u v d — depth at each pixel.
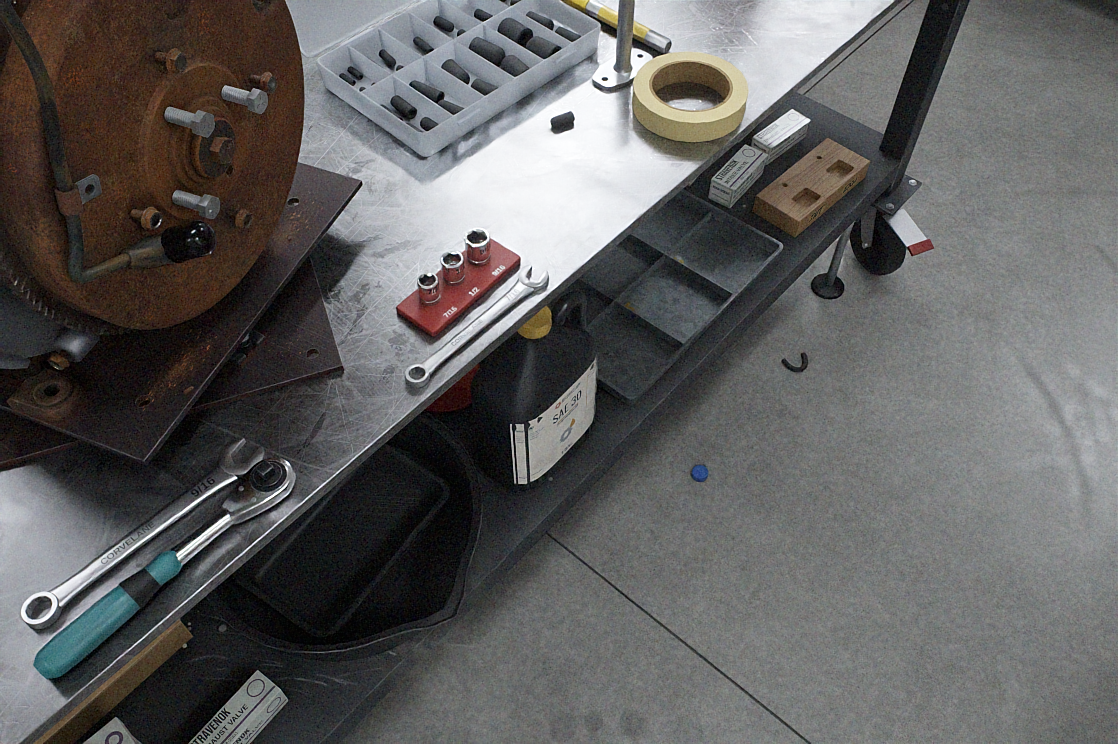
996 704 1.487
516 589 1.604
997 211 2.140
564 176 0.888
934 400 1.832
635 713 1.481
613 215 0.857
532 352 1.215
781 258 1.655
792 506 1.696
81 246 0.547
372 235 0.843
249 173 0.695
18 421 0.719
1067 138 2.287
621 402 1.475
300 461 0.704
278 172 0.730
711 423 1.802
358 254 0.830
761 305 1.612
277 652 1.240
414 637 1.252
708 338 1.550
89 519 0.676
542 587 1.606
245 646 1.245
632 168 0.894
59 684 0.606
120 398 0.690
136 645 0.623
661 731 1.464
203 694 1.208
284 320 0.777
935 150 2.264
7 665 0.614
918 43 1.636
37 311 0.594
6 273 0.558
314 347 0.761
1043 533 1.662
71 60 0.514
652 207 0.865
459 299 0.789
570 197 0.871
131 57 0.553
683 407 1.825
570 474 1.398
